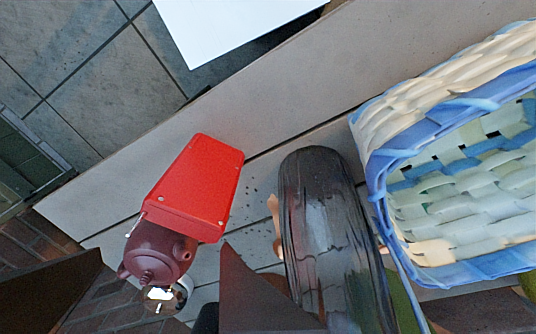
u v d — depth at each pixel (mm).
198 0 271
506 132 224
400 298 299
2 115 1162
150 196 164
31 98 1097
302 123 247
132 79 1004
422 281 177
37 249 1010
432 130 116
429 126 119
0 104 1129
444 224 209
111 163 299
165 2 276
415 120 138
